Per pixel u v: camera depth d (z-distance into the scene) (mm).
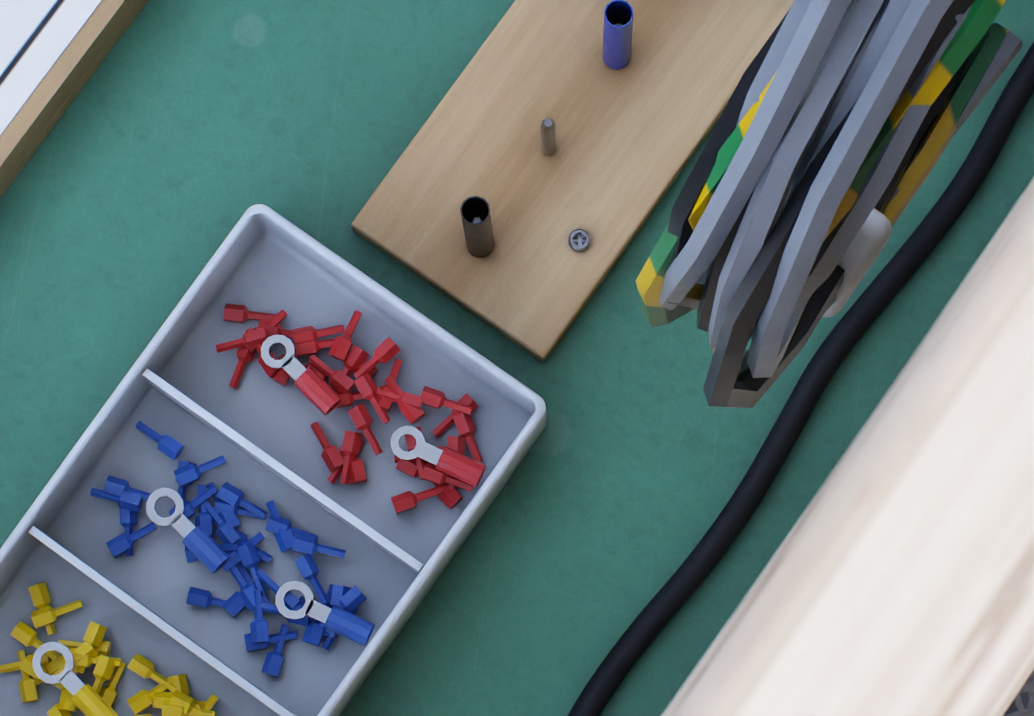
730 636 125
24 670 736
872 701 124
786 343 322
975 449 125
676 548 746
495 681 742
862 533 125
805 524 126
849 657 124
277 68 768
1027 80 757
